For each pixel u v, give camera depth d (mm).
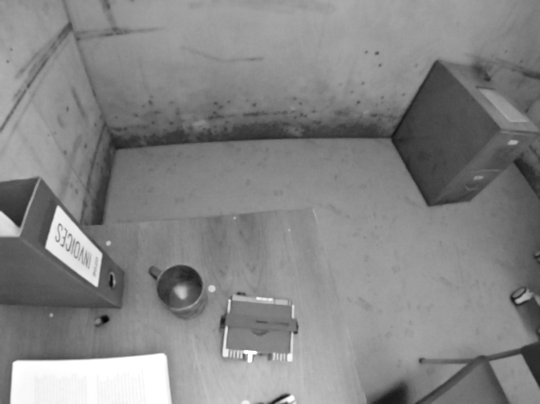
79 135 1113
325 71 1446
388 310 1257
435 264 1432
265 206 1524
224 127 1677
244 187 1580
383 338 1174
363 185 1701
